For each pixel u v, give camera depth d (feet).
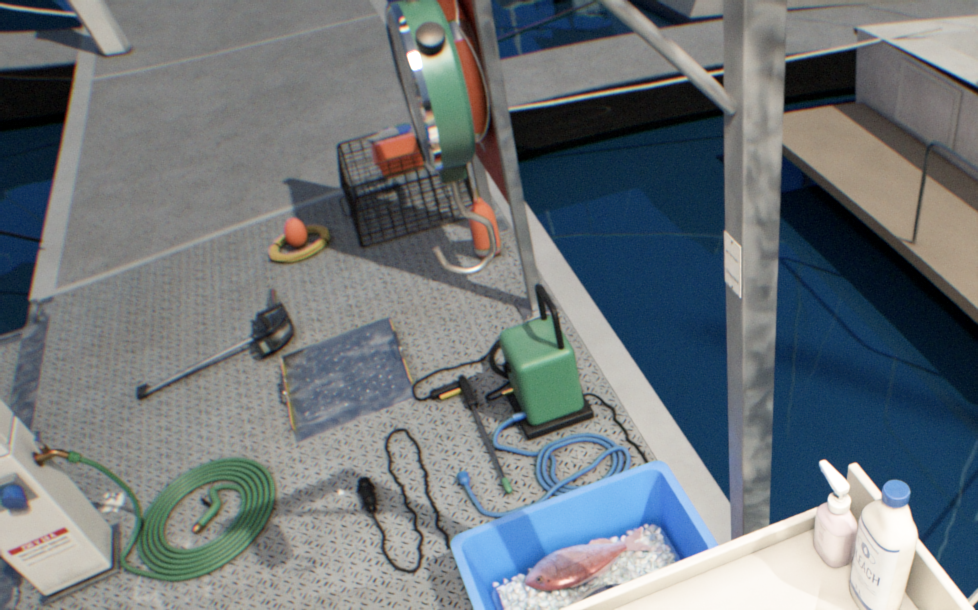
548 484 8.534
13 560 7.020
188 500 8.390
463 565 7.058
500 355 9.788
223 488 8.448
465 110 2.479
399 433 9.007
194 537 8.086
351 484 8.541
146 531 8.060
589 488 7.596
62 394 9.498
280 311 9.808
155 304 10.660
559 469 8.706
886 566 3.854
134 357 9.944
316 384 9.444
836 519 4.185
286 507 8.343
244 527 8.116
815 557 4.464
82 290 10.973
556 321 8.045
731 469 5.225
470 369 9.635
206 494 8.443
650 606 4.253
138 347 10.060
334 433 8.994
